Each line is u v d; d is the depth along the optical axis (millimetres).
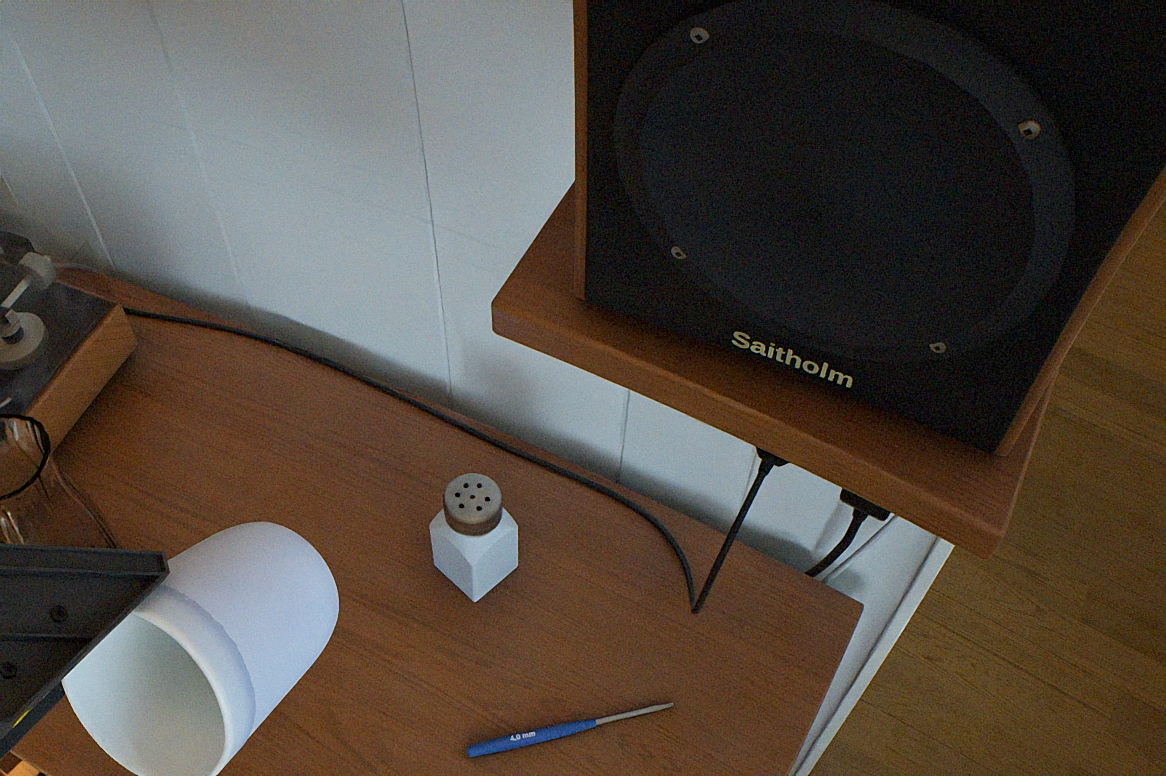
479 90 639
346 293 920
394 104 693
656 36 235
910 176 228
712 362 329
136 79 815
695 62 232
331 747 845
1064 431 1438
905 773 1327
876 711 1365
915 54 198
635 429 846
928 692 1356
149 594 453
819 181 242
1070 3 178
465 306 843
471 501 787
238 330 1001
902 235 244
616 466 903
